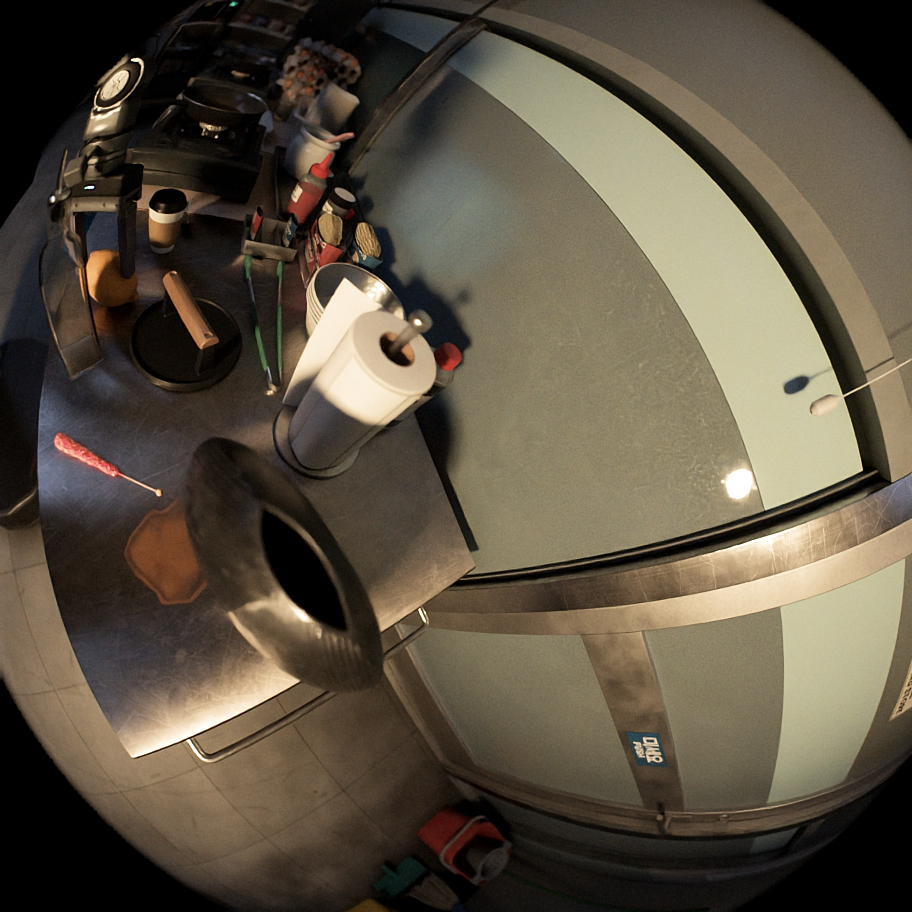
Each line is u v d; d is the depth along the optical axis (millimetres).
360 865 455
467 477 1927
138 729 107
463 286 1049
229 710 200
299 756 650
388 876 459
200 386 309
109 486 192
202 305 330
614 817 481
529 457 2631
